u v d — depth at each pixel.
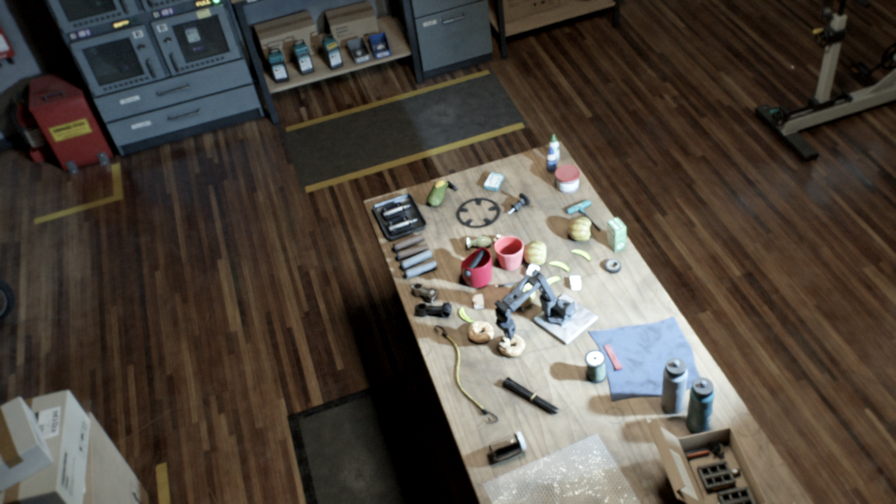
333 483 3.767
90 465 3.228
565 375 2.978
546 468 2.743
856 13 5.786
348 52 5.713
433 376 3.034
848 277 4.256
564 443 2.797
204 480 3.855
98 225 5.120
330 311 4.460
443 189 3.647
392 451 3.845
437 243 3.487
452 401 2.954
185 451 3.970
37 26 5.309
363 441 3.897
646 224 4.649
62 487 2.983
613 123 5.268
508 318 2.943
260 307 4.532
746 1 6.025
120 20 4.974
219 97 5.460
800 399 3.816
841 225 4.496
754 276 4.322
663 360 2.978
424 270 3.362
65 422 3.132
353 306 4.467
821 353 3.969
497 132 5.327
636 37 5.871
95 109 5.484
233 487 3.814
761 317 4.144
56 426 3.114
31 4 5.214
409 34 5.515
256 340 4.379
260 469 3.862
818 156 4.871
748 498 2.576
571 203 3.565
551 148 3.628
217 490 3.813
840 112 4.992
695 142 5.066
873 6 5.821
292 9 5.754
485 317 3.193
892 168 4.744
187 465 3.918
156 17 5.030
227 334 4.428
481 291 3.284
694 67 5.568
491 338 3.111
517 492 2.697
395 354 4.221
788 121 4.916
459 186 3.712
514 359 3.047
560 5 5.911
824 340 4.016
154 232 5.025
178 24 5.076
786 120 4.892
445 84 5.734
